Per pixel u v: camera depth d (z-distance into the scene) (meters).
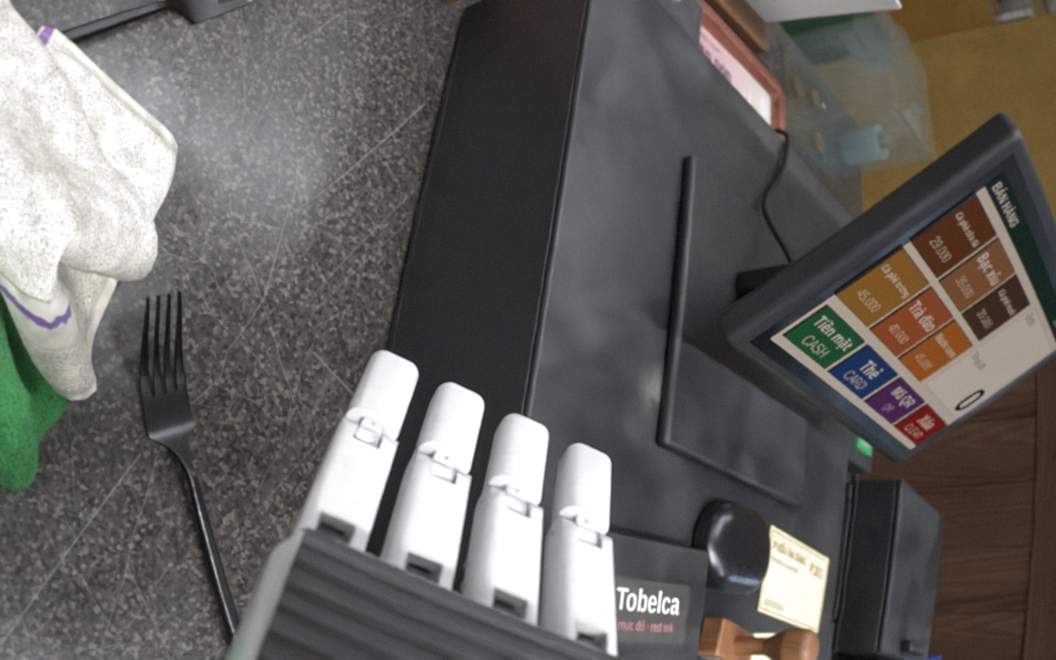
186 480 0.376
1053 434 1.609
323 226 0.461
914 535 0.687
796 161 0.645
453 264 0.466
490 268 0.445
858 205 1.046
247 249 0.425
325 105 0.469
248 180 0.429
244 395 0.415
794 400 0.575
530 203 0.443
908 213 0.365
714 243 0.517
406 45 0.518
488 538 0.206
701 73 0.551
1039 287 0.437
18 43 0.308
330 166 0.468
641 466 0.452
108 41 0.374
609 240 0.454
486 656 0.153
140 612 0.357
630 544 0.410
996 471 1.681
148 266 0.352
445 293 0.462
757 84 0.854
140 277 0.355
